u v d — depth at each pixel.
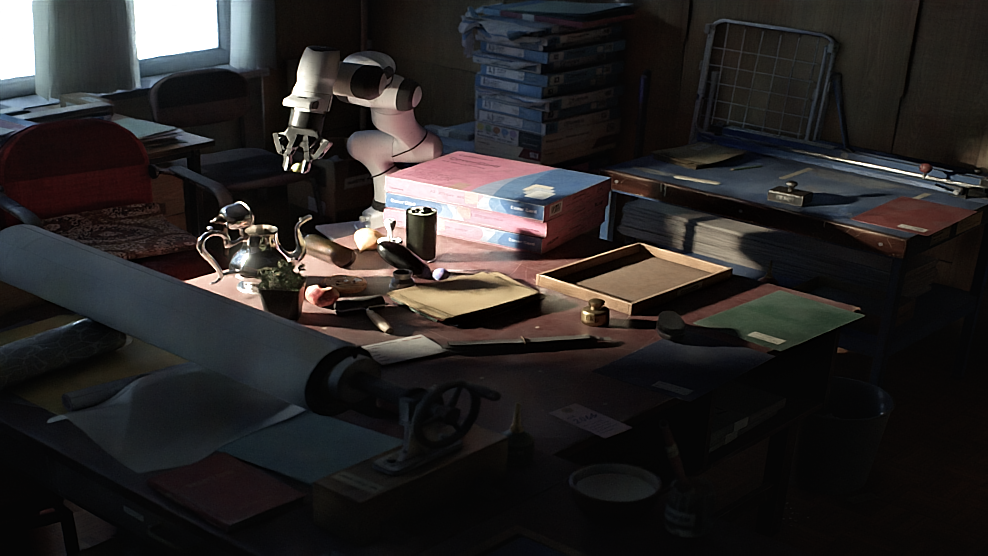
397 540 2.153
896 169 4.255
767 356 2.912
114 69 5.062
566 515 2.243
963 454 3.909
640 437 3.048
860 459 3.619
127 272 2.589
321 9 5.852
